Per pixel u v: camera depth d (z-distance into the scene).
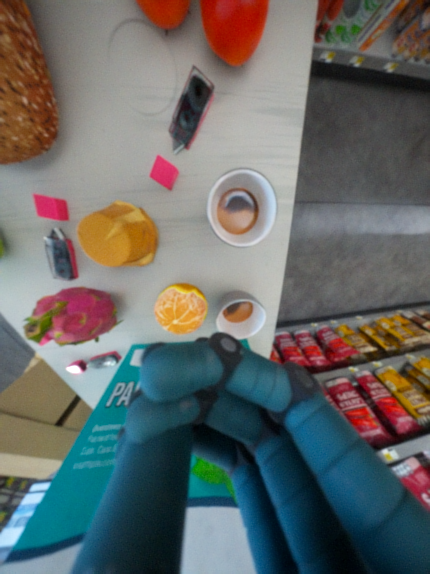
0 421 0.755
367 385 0.853
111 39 0.109
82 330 0.147
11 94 0.088
